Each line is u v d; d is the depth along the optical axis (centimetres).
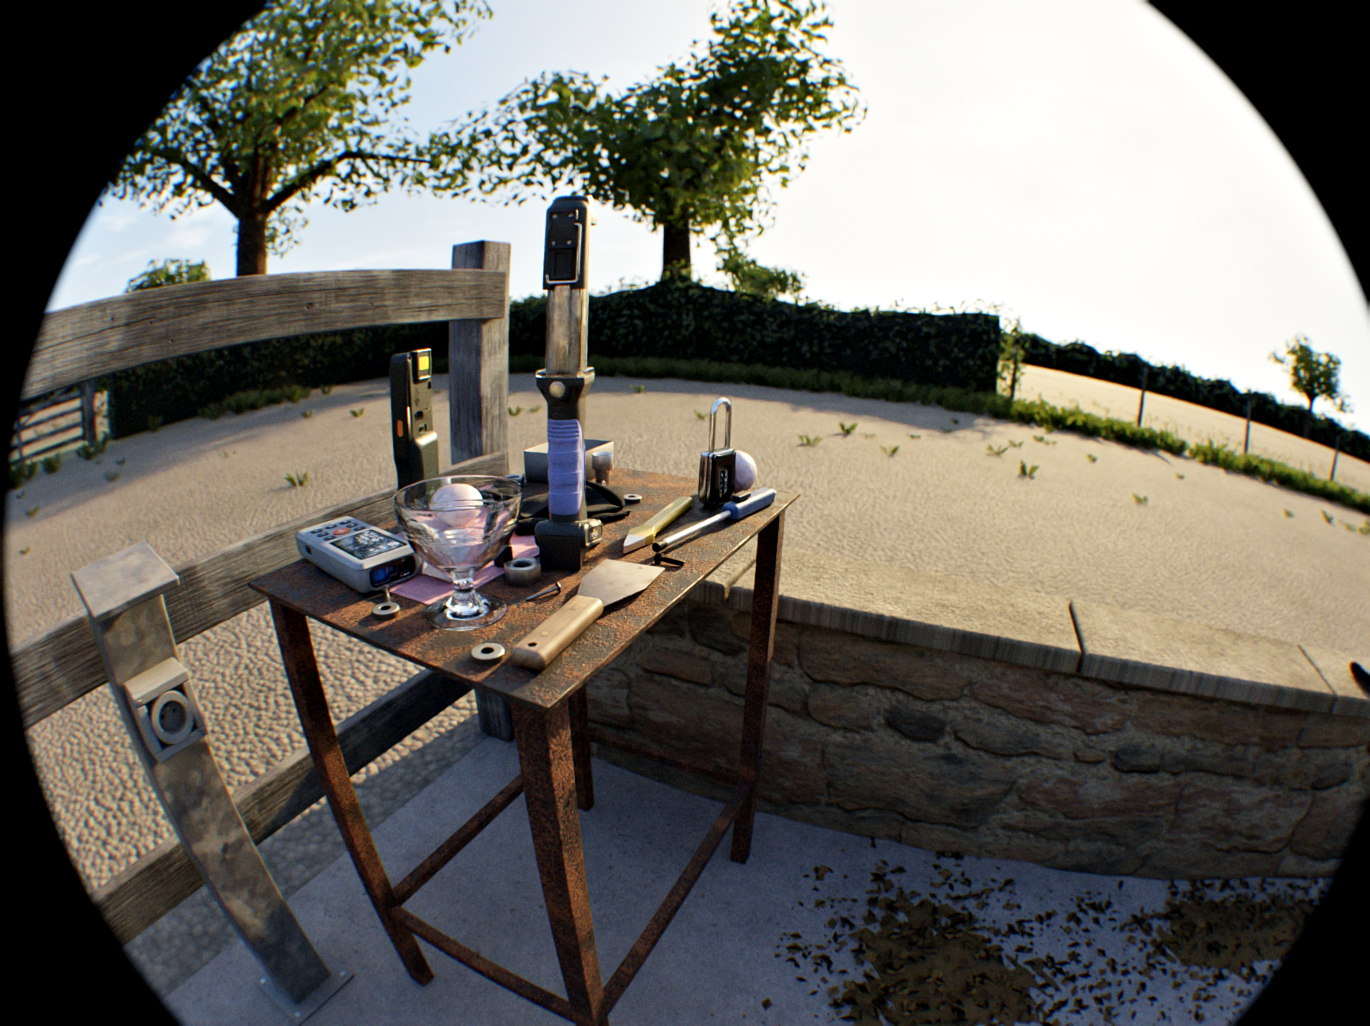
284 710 143.5
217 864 55.7
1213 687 81.7
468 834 88.4
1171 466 644.4
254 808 73.5
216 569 66.4
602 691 132.3
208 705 137.6
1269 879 83.8
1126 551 306.3
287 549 78.2
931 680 105.0
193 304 54.2
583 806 124.1
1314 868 76.7
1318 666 80.0
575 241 50.3
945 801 110.1
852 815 119.9
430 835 111.7
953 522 335.8
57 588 185.2
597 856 112.6
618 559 64.2
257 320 64.8
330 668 166.8
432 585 55.6
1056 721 98.6
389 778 126.9
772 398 830.0
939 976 83.7
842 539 298.9
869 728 113.4
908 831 115.9
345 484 365.4
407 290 89.6
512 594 55.1
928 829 114.2
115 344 44.5
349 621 47.9
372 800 119.1
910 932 93.8
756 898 104.5
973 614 104.1
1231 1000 59.3
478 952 86.8
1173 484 526.0
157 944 62.9
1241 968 64.6
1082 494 431.6
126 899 46.7
